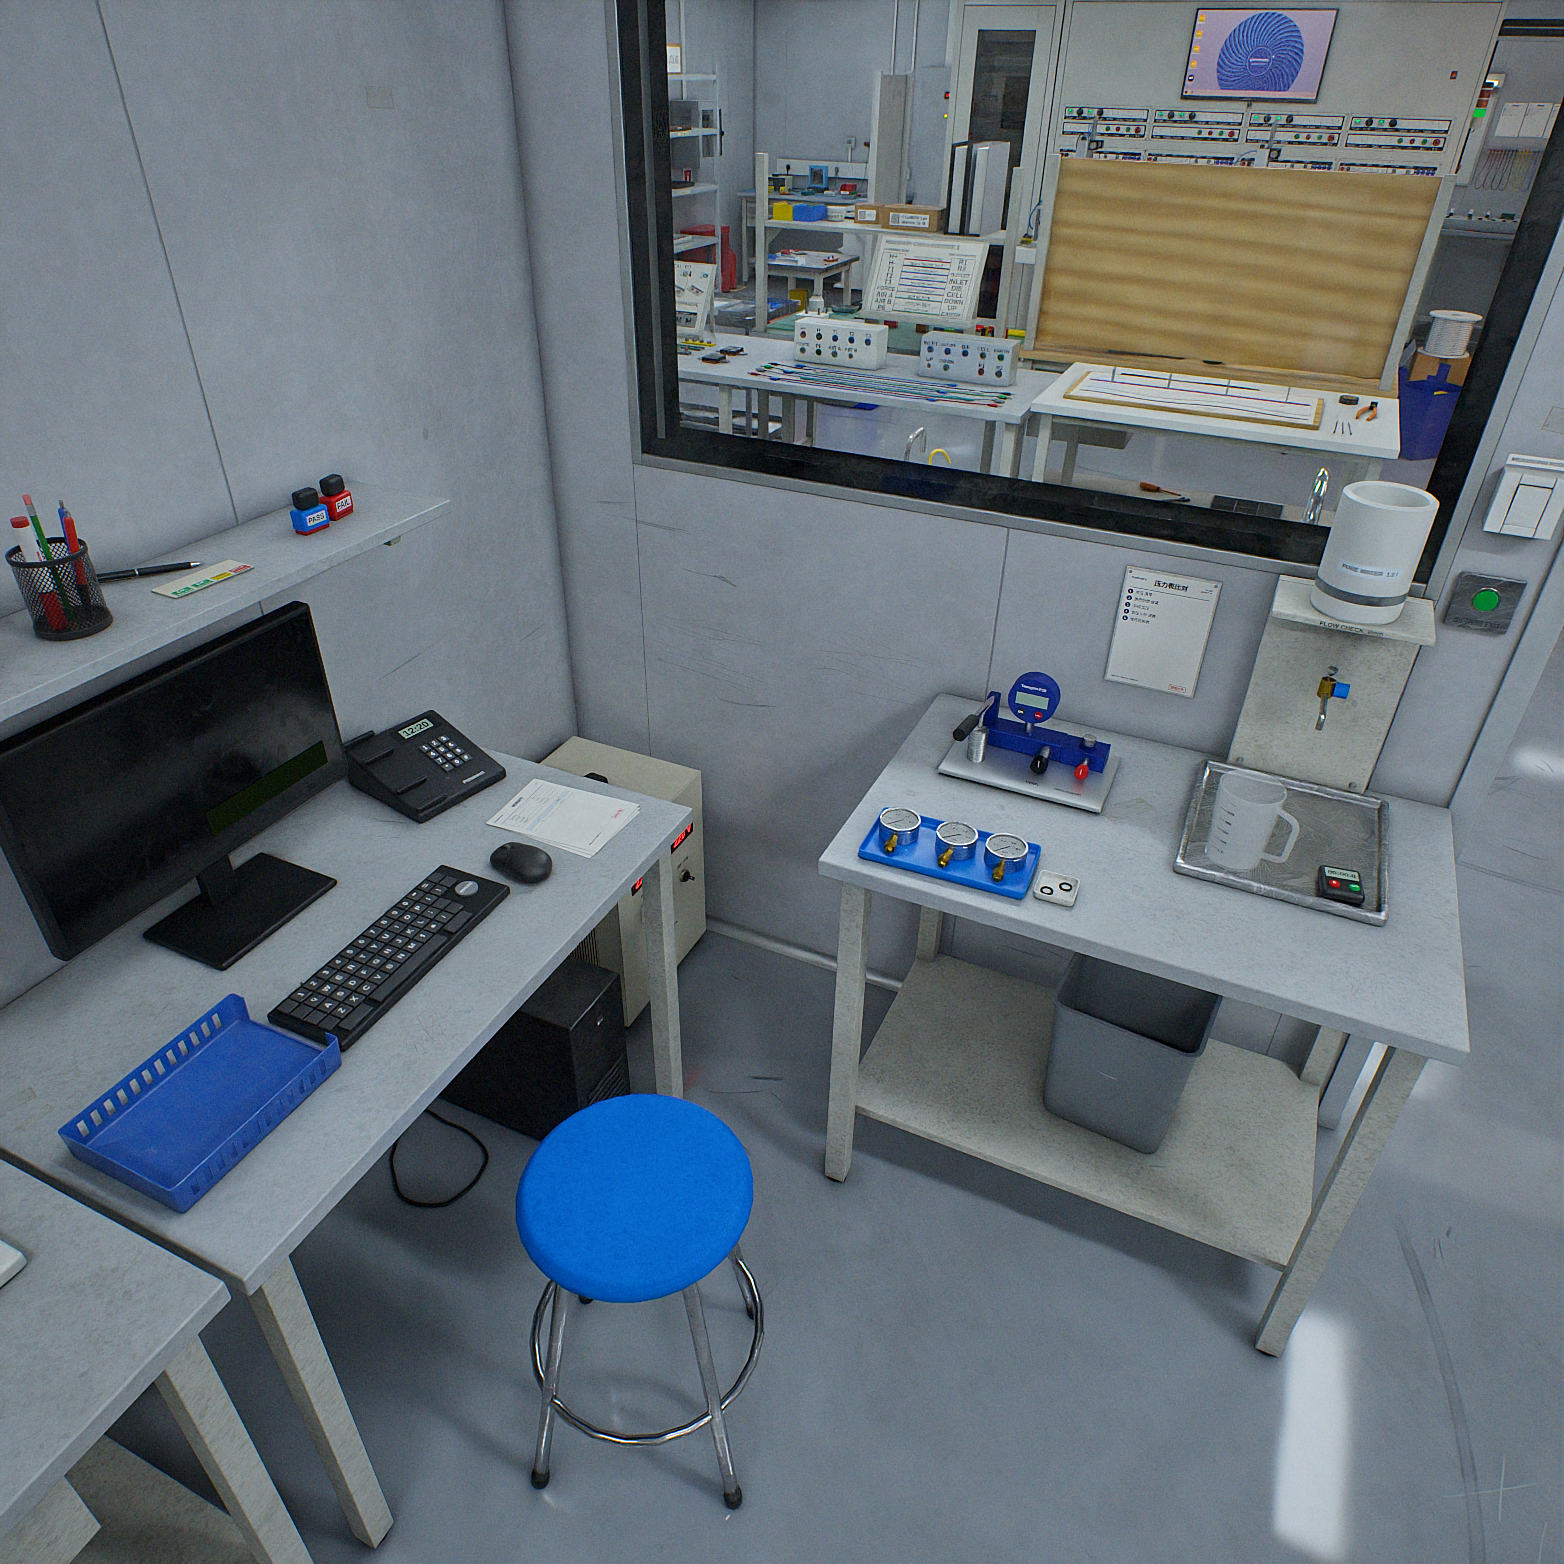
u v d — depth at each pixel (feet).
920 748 6.430
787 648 7.362
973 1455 5.636
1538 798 10.871
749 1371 5.307
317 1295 6.293
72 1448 3.165
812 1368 5.995
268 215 5.024
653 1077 7.684
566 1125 5.120
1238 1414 5.833
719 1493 5.464
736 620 7.424
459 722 7.218
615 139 6.118
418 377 6.122
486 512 6.940
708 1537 5.301
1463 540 5.344
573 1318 6.207
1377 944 5.059
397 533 5.348
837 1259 6.544
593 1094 6.873
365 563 6.106
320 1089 4.444
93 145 4.261
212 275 4.847
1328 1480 5.568
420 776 6.146
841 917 5.787
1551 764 11.414
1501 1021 8.296
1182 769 6.292
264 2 4.752
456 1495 5.434
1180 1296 6.388
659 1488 5.478
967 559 6.492
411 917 5.238
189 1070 4.501
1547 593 5.282
